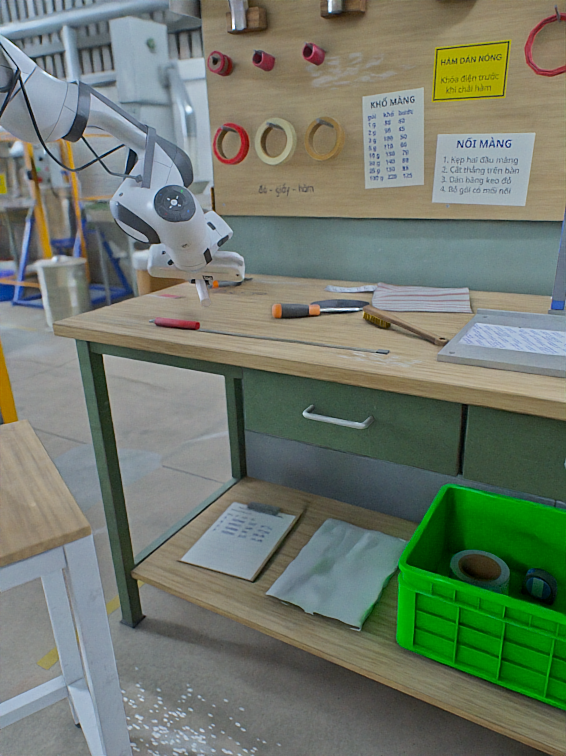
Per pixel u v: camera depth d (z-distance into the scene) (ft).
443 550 4.903
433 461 3.074
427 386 2.874
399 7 4.228
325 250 5.219
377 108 4.534
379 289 4.658
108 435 4.533
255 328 3.848
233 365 3.608
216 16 4.957
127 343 3.857
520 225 4.348
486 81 4.101
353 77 4.551
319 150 4.883
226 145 5.311
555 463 2.750
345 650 4.114
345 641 4.191
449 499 4.783
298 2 4.576
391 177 4.652
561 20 3.777
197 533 5.473
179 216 3.221
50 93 2.957
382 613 4.433
